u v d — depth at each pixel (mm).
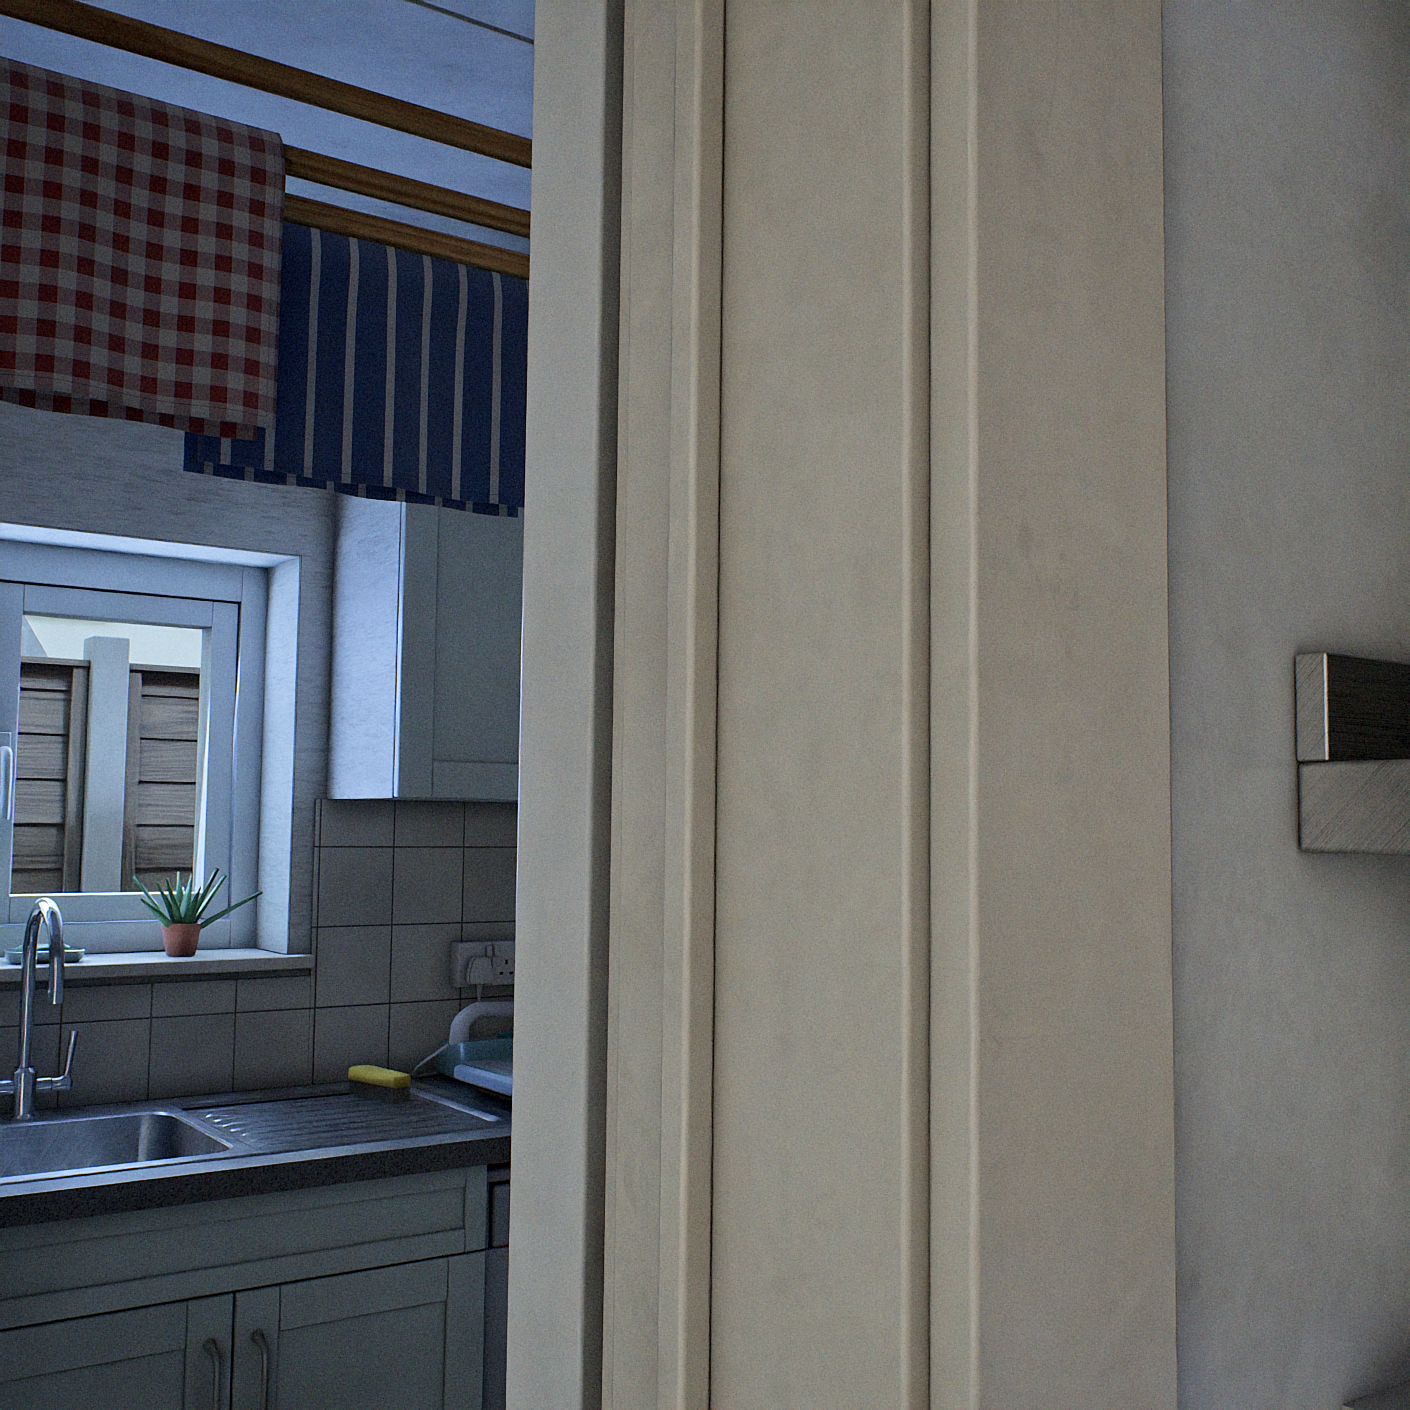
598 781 459
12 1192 1997
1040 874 345
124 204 1510
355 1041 2896
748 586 395
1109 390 368
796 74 390
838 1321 352
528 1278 462
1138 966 362
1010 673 343
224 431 1623
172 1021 2703
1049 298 357
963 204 346
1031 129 357
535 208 493
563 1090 456
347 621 2858
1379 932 446
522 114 2251
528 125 2286
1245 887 410
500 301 1962
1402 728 439
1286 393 433
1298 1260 414
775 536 387
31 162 1460
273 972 2820
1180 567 401
